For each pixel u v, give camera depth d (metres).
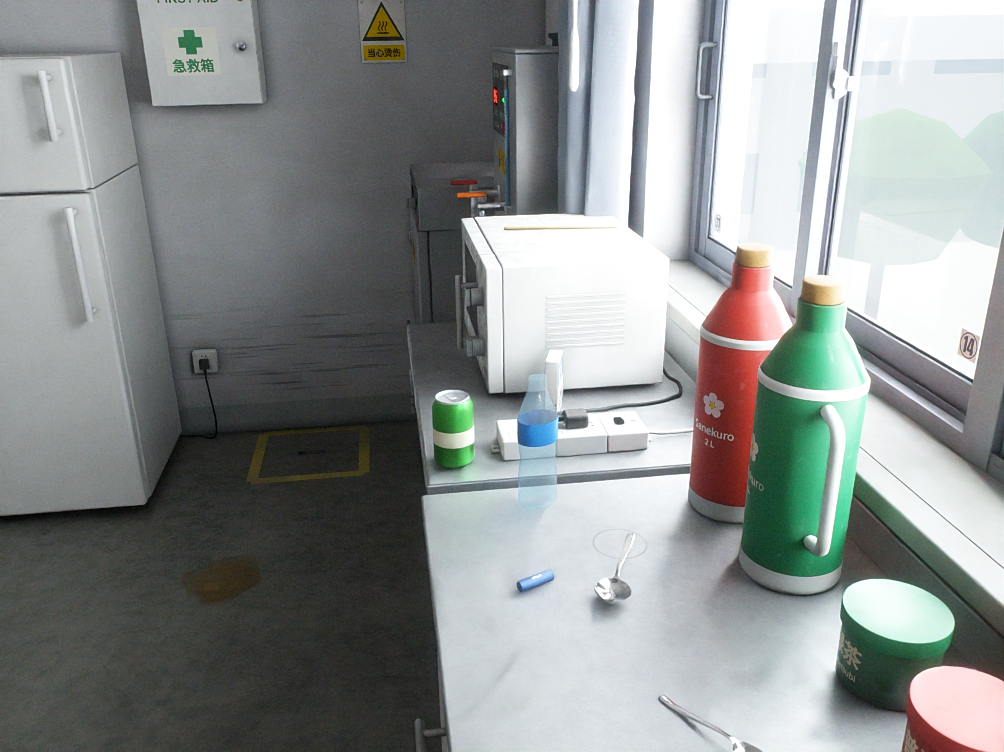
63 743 1.983
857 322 1.470
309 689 2.135
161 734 2.004
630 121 1.950
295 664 2.221
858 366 0.985
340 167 3.205
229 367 3.419
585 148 1.924
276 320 3.378
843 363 0.973
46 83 2.352
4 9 2.870
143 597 2.493
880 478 1.096
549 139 2.109
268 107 3.095
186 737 1.995
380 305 3.416
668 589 1.084
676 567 1.128
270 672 2.194
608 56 1.827
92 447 2.800
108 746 1.972
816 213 1.529
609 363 1.648
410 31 3.071
